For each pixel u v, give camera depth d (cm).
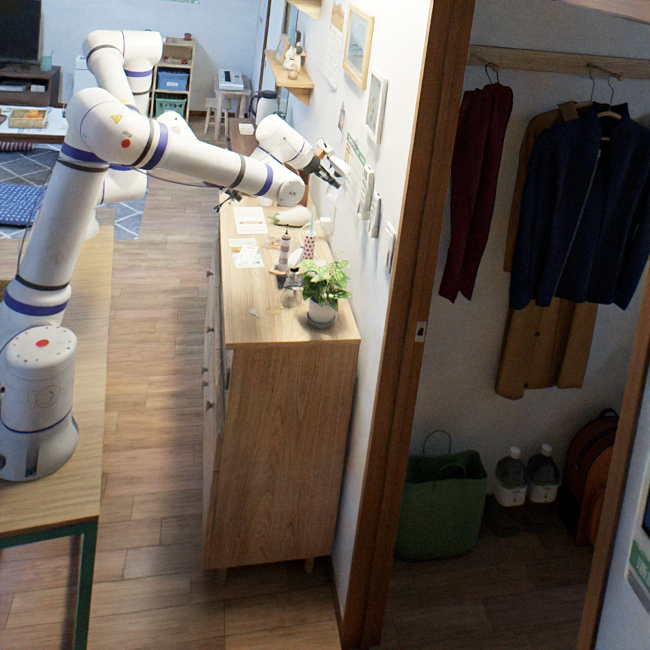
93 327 209.0
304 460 204.8
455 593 215.0
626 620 82.7
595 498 233.5
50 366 151.9
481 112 204.4
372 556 191.3
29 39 607.5
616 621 84.4
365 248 213.1
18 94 591.3
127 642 188.5
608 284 225.6
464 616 208.0
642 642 79.7
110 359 304.1
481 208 212.2
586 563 231.7
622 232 223.4
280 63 362.6
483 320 237.6
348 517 202.6
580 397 253.1
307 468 205.4
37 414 152.0
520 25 224.3
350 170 240.6
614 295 227.9
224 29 675.7
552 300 236.6
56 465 155.1
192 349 318.4
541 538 239.4
